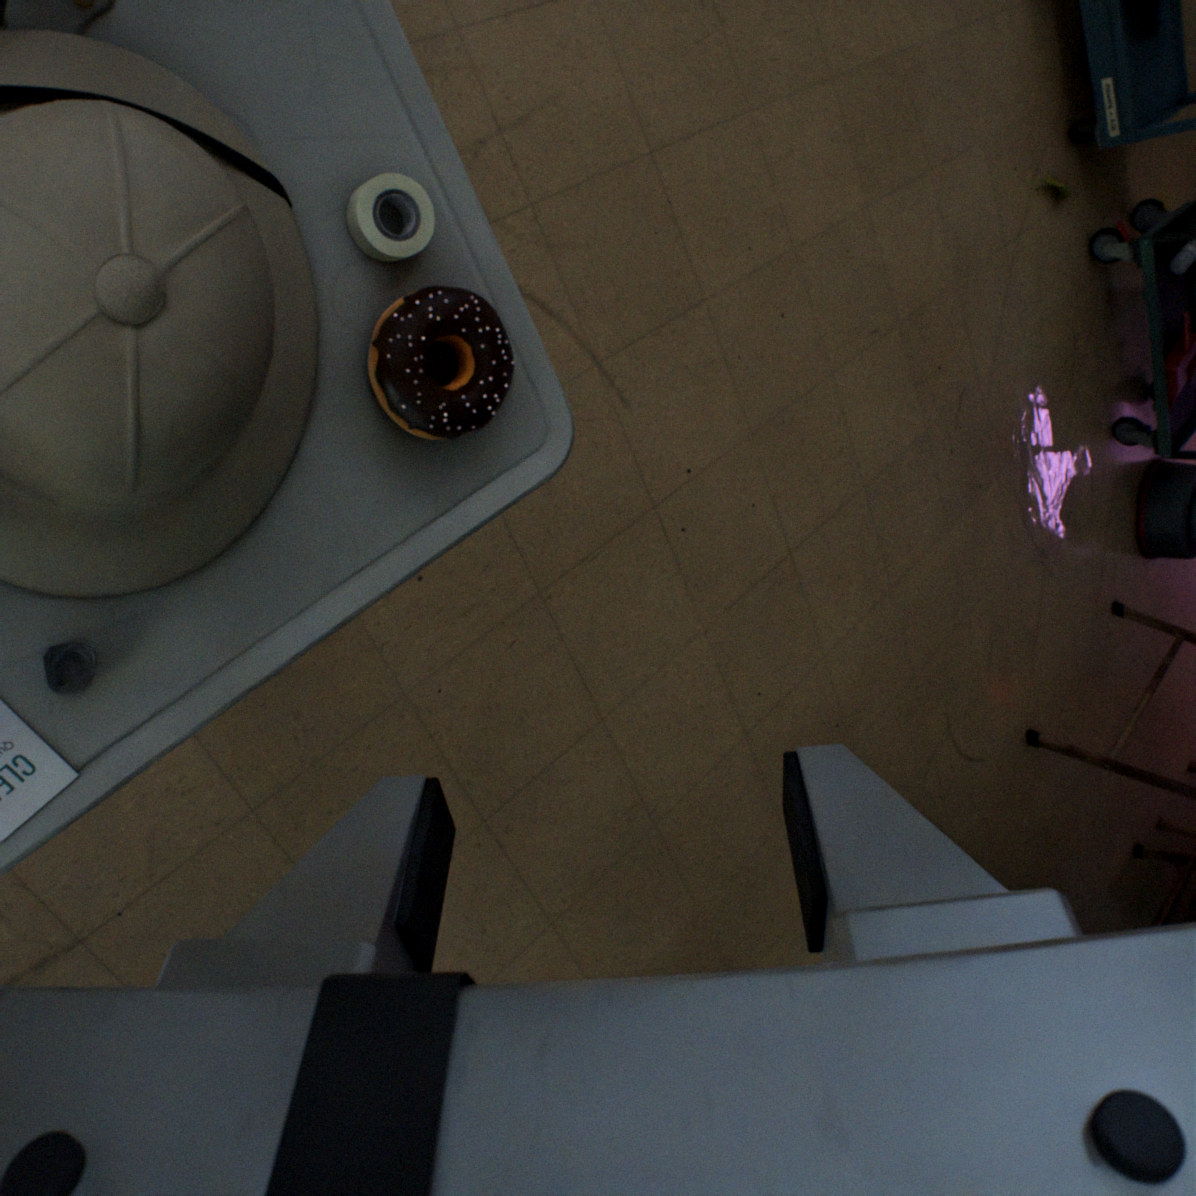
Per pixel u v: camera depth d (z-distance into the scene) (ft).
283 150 1.699
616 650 5.638
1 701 1.521
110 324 1.182
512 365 1.978
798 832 0.379
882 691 7.602
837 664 7.127
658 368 5.525
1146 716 12.219
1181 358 9.195
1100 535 10.177
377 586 1.977
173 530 1.595
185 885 4.122
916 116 6.853
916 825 0.362
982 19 7.293
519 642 5.168
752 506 6.232
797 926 7.353
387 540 1.976
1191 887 15.528
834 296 6.485
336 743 4.537
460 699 4.972
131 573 1.590
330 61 1.726
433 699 4.864
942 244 7.293
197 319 1.260
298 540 1.848
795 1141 0.200
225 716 4.152
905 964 0.235
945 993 0.226
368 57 1.773
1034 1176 0.186
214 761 4.144
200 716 1.765
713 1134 0.204
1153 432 9.549
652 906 6.192
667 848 6.197
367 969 0.320
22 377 1.152
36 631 1.549
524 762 5.312
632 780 5.888
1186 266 8.998
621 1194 0.194
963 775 8.798
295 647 1.876
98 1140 0.215
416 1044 0.229
